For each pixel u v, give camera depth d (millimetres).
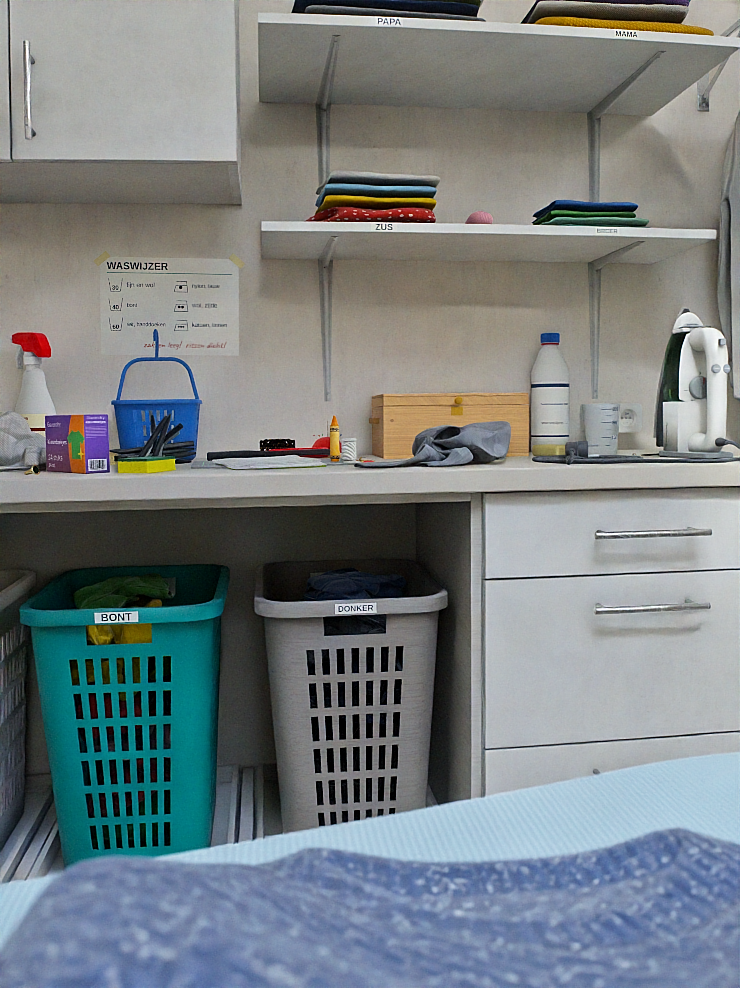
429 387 1995
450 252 1874
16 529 1882
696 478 1454
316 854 263
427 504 1840
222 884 184
